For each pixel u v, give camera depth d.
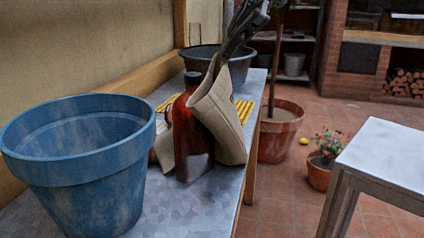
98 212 0.348
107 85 0.785
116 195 0.350
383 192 0.523
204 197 0.483
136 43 0.956
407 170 0.534
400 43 2.817
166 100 0.921
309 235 1.417
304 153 2.147
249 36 0.409
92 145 0.474
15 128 0.366
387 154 0.592
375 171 0.535
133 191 0.378
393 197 0.511
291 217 1.535
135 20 0.932
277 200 1.660
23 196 0.478
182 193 0.493
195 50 1.168
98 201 0.336
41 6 0.544
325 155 1.674
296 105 2.054
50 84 0.602
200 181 0.524
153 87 1.001
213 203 0.470
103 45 0.776
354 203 0.861
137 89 0.886
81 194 0.319
